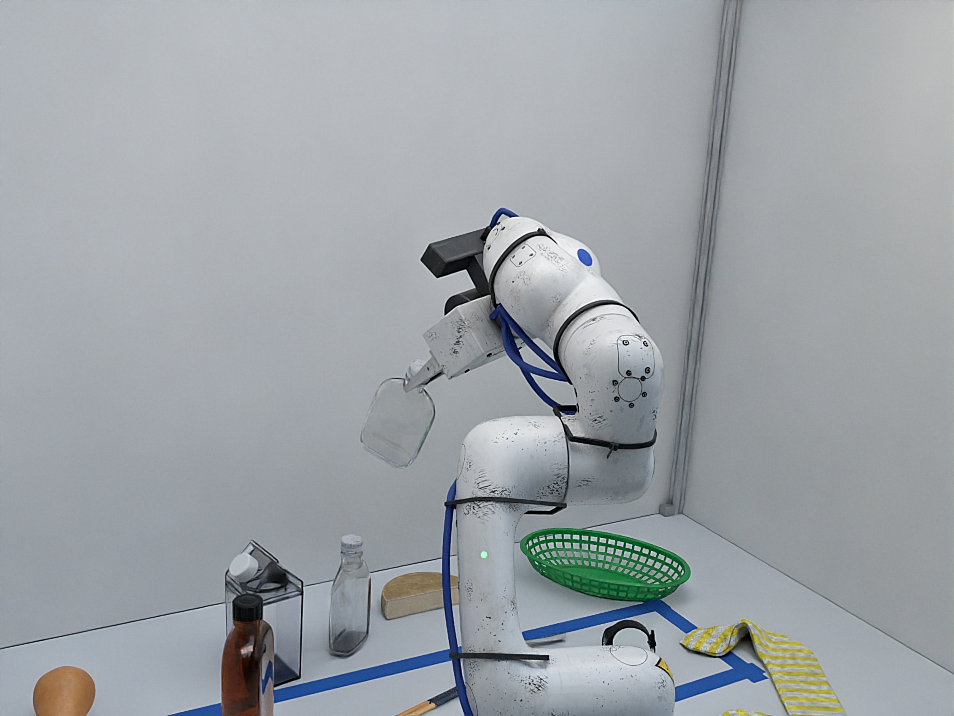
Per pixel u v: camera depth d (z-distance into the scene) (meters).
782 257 1.687
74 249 1.335
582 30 1.605
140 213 1.362
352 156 1.481
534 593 1.640
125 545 1.469
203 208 1.399
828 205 1.600
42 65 1.263
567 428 0.956
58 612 1.447
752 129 1.717
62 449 1.393
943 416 1.464
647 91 1.691
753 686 1.432
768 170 1.696
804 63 1.614
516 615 0.917
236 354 1.474
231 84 1.375
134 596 1.495
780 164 1.673
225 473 1.513
